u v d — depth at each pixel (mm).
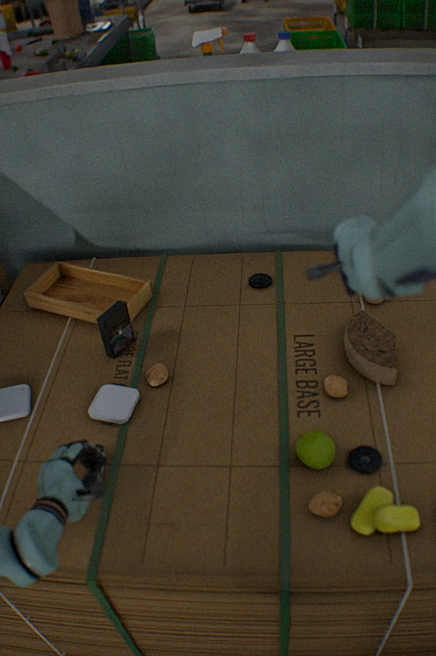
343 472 1003
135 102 1383
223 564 889
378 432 1063
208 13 8384
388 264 526
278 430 1093
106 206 1591
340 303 1369
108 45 4217
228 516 958
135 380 1232
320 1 8593
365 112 1360
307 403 1138
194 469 1042
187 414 1147
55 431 1142
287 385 1181
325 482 991
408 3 6074
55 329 1396
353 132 1399
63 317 1430
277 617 958
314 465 985
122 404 1162
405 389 1138
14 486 1042
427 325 1278
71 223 1635
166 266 1559
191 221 1609
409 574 837
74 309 1390
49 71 3003
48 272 1505
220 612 961
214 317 1373
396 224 467
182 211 1589
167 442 1097
